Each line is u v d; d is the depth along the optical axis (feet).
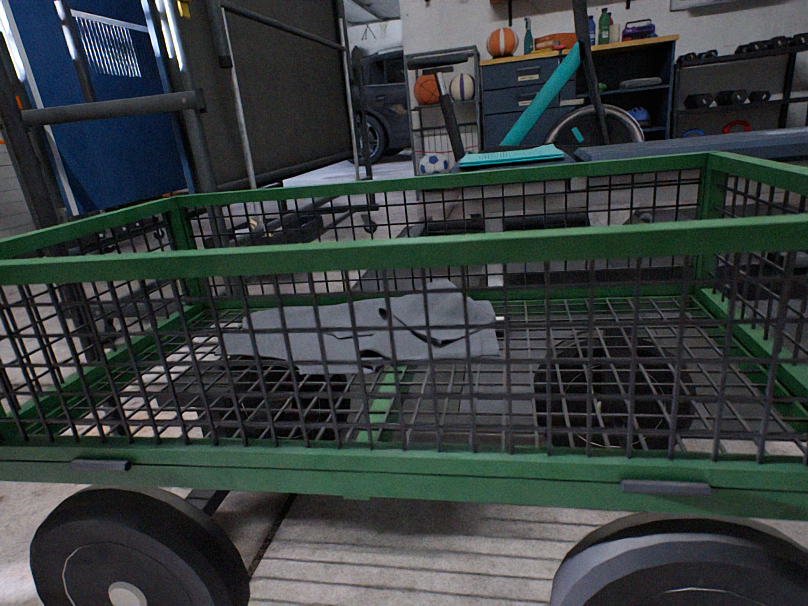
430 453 1.413
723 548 1.329
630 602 1.436
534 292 2.600
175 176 6.286
